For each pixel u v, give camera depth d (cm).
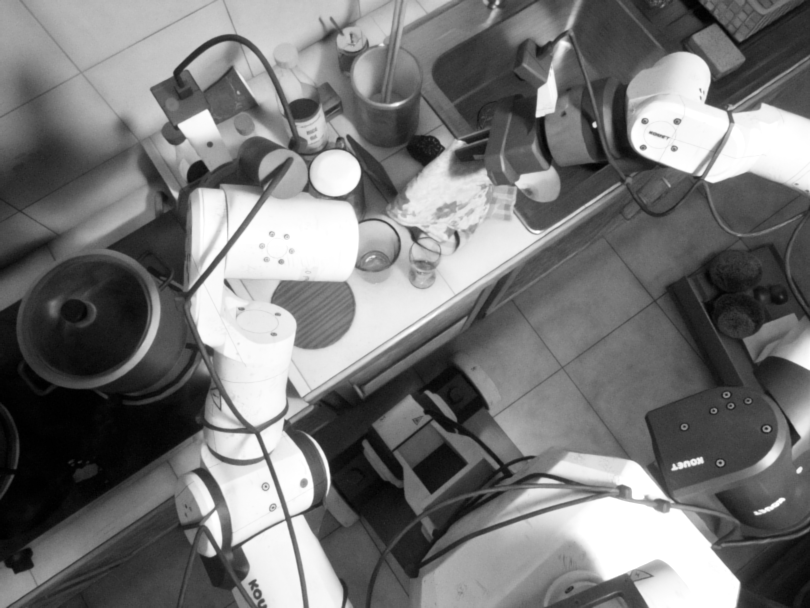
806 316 53.3
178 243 100.6
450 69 113.0
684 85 53.5
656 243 186.9
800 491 49.6
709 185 192.4
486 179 78.8
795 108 200.4
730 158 52.1
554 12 118.1
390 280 96.7
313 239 39.9
